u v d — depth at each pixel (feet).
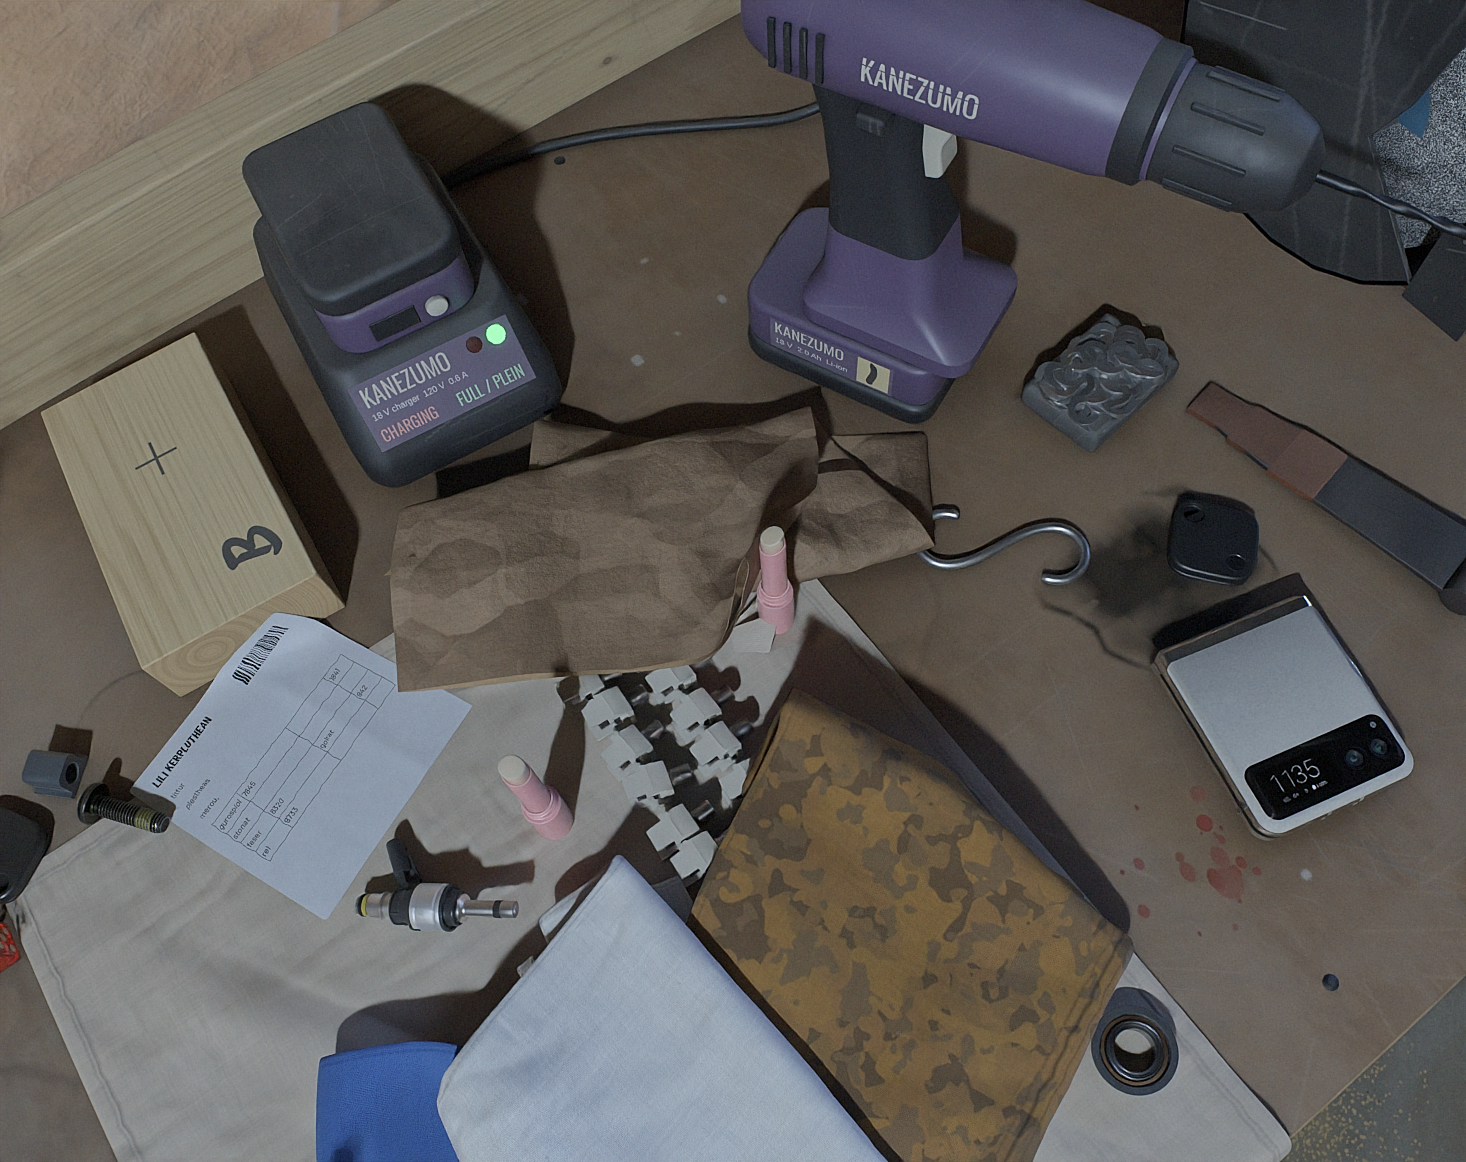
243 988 1.655
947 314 1.815
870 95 1.469
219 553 1.819
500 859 1.710
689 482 1.831
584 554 1.794
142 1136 1.576
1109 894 1.639
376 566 1.935
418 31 2.050
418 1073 1.546
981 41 1.351
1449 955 1.572
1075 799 1.698
